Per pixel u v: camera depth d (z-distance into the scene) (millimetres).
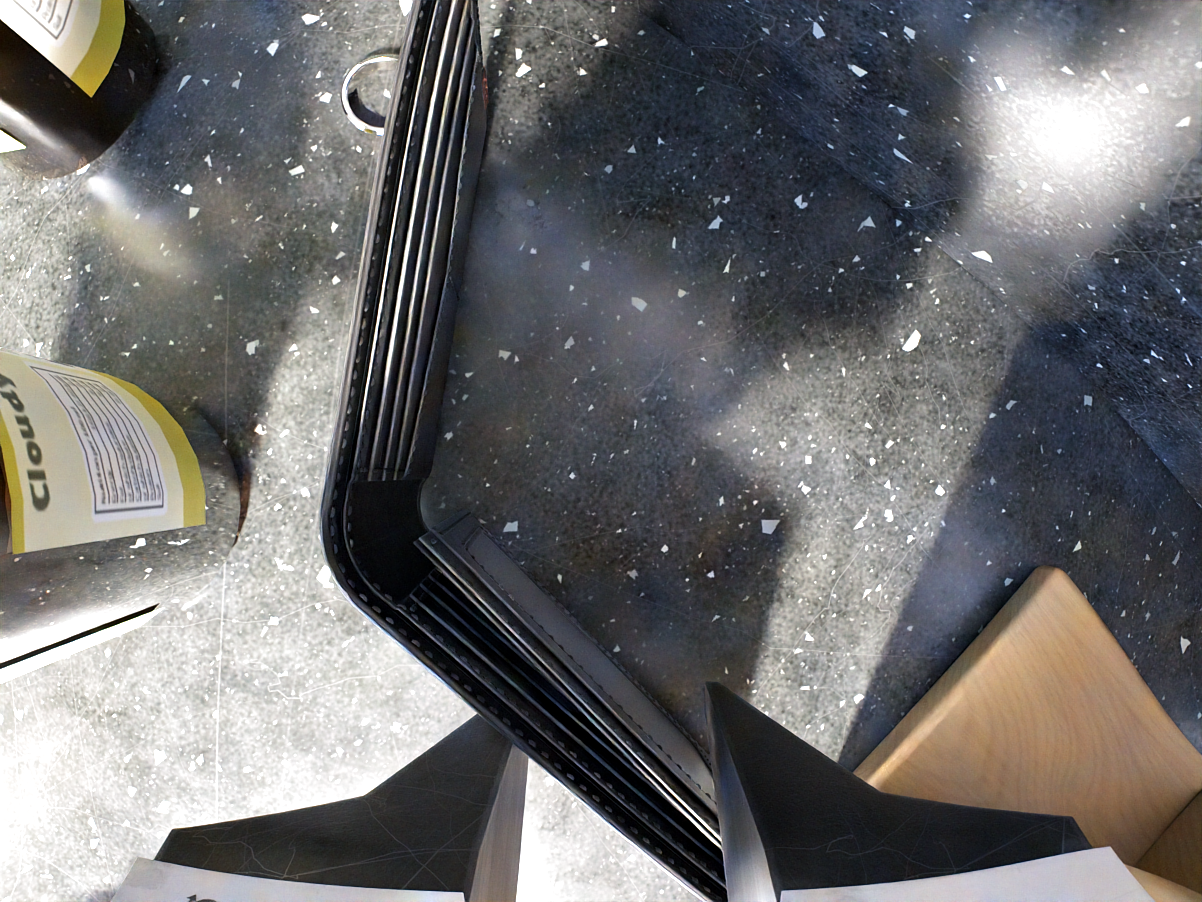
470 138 166
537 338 200
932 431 208
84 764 189
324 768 194
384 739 196
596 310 201
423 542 115
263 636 194
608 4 202
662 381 202
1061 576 198
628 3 201
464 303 198
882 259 207
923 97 161
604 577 200
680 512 202
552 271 200
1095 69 119
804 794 93
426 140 125
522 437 199
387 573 128
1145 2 105
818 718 205
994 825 81
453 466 198
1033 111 140
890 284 207
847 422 206
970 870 75
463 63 145
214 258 193
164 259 192
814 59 174
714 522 203
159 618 192
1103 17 110
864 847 80
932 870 76
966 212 186
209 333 193
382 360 122
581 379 200
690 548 202
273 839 84
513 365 199
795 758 104
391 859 81
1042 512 210
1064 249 171
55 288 190
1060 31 117
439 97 130
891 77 162
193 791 192
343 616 195
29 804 187
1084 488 211
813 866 78
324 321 195
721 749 115
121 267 191
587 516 200
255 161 194
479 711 109
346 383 108
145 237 192
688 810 121
